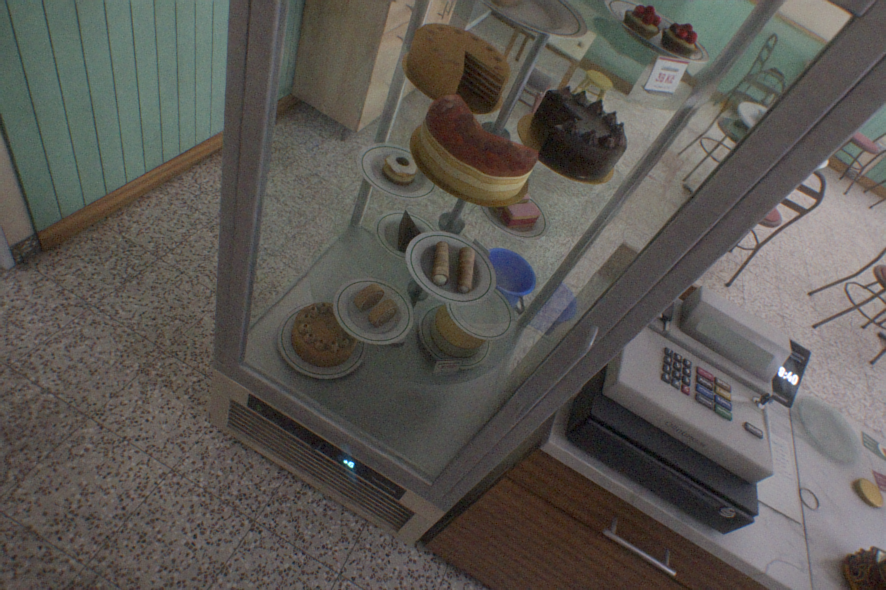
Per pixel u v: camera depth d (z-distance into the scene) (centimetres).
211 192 230.5
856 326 366.3
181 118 212.8
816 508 114.7
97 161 184.6
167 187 223.4
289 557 152.0
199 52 201.8
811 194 286.9
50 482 142.9
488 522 132.1
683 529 100.8
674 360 104.8
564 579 134.8
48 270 181.0
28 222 173.4
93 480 146.8
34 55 143.8
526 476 112.7
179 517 148.6
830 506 116.6
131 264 194.0
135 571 137.3
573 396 109.7
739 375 107.4
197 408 169.5
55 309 173.3
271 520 156.5
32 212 171.0
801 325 340.1
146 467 153.5
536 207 130.6
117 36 164.6
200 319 190.0
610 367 102.2
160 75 189.9
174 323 185.3
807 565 103.8
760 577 100.4
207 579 141.8
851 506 119.0
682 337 108.2
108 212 202.7
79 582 132.0
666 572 114.0
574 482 107.1
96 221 199.4
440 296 103.7
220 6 198.8
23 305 170.4
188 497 152.5
